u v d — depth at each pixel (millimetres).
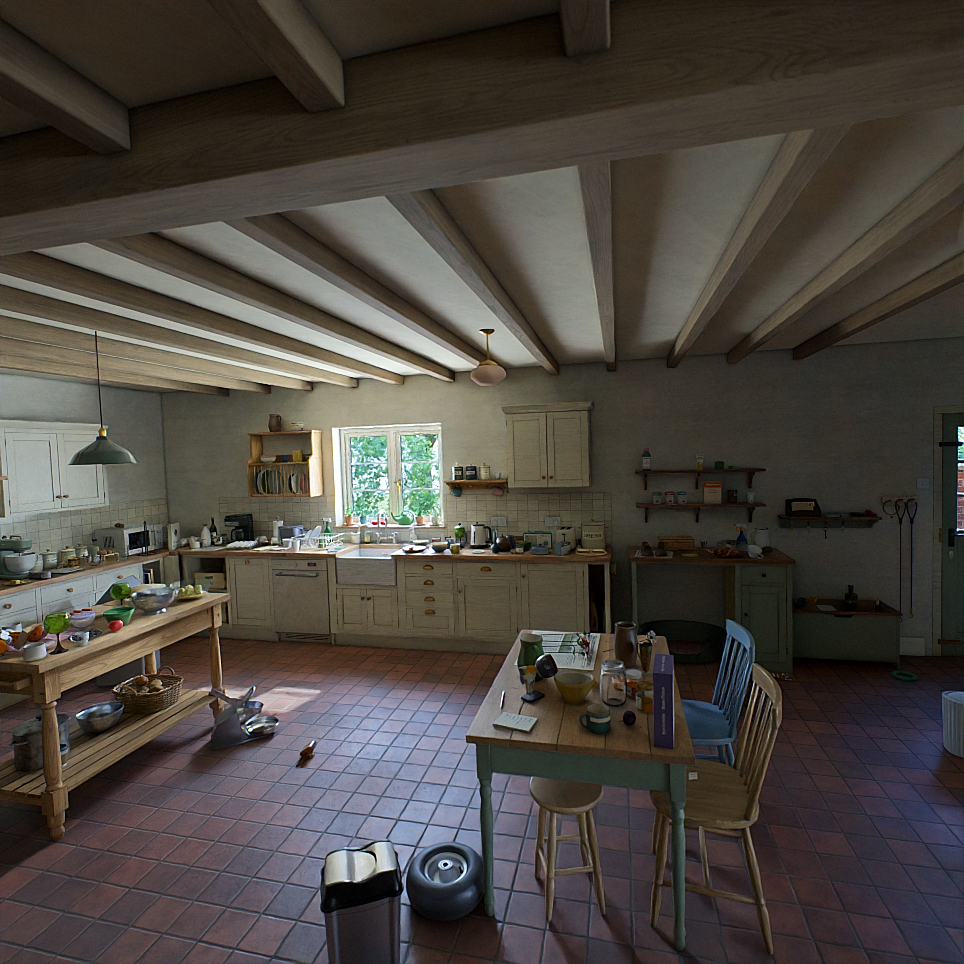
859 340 4452
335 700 4119
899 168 1637
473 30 1048
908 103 1011
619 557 5169
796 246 2263
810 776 2995
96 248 2045
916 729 3442
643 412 5048
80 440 5012
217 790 3043
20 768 2889
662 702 1946
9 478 4421
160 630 3293
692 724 2689
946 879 2268
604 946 2013
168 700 3573
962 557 4511
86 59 1090
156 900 2292
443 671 4600
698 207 1861
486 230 1996
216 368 4441
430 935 2083
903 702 3799
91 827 2767
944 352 4461
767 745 1942
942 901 2161
